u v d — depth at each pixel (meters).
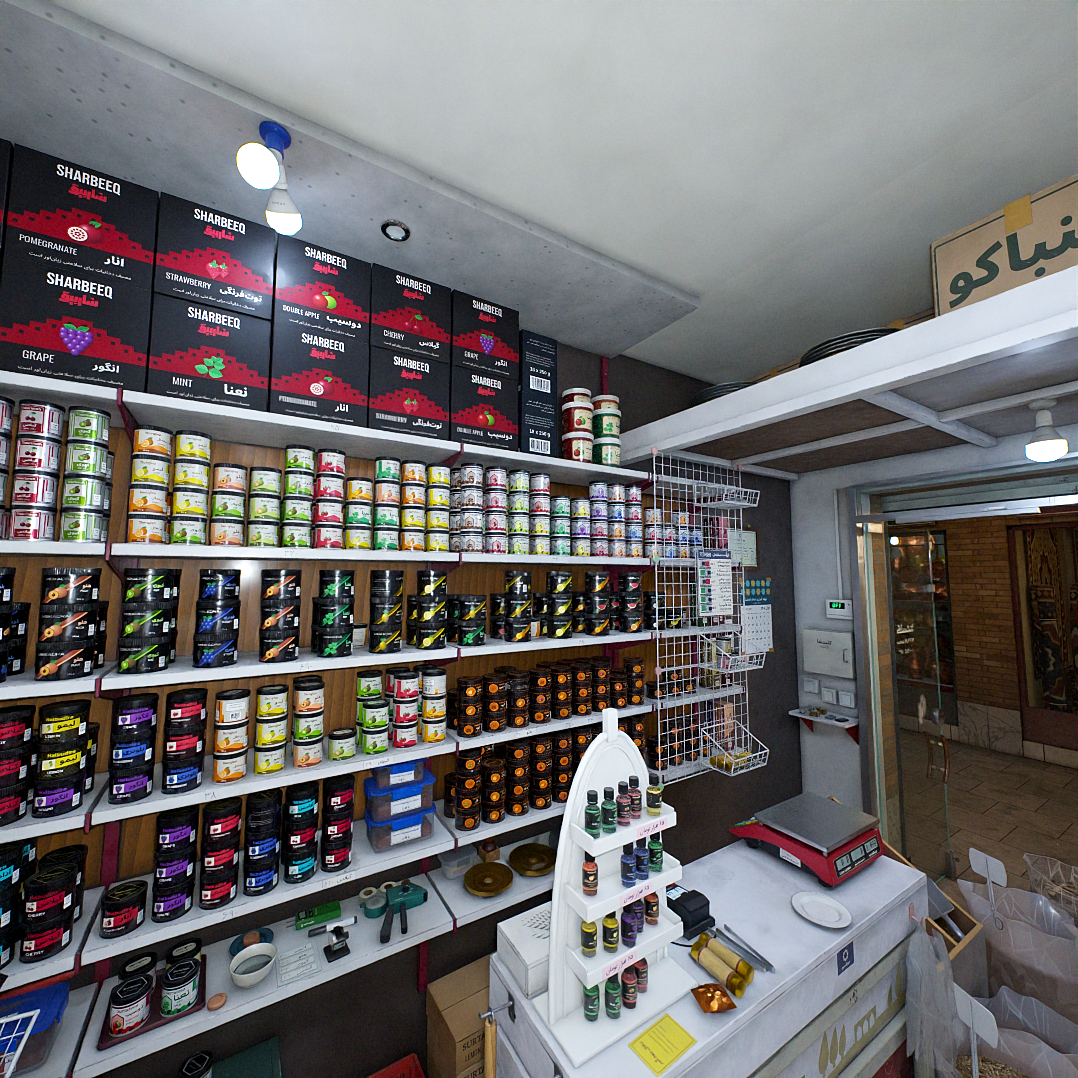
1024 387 1.676
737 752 2.238
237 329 1.298
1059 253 1.200
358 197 1.371
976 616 5.166
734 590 2.774
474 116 1.170
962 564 5.286
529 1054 0.918
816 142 1.238
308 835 1.302
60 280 1.112
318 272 1.422
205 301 1.259
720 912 1.209
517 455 1.712
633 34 0.992
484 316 1.699
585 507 1.878
